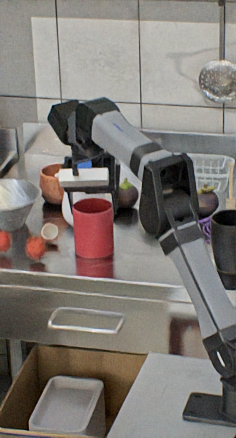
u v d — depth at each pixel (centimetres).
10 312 214.0
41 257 210.8
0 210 217.7
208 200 225.6
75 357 270.0
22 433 238.2
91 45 251.4
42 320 212.9
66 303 209.7
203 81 243.5
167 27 244.9
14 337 216.3
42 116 262.3
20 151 267.8
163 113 253.9
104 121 188.4
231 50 243.3
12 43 256.3
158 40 246.7
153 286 202.0
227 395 176.8
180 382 190.4
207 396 184.4
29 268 209.1
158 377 192.1
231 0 238.6
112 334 205.5
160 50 247.6
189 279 177.8
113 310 207.6
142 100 253.9
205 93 244.8
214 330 175.0
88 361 269.7
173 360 197.0
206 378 191.3
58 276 206.4
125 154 184.2
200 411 180.5
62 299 209.6
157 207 177.2
